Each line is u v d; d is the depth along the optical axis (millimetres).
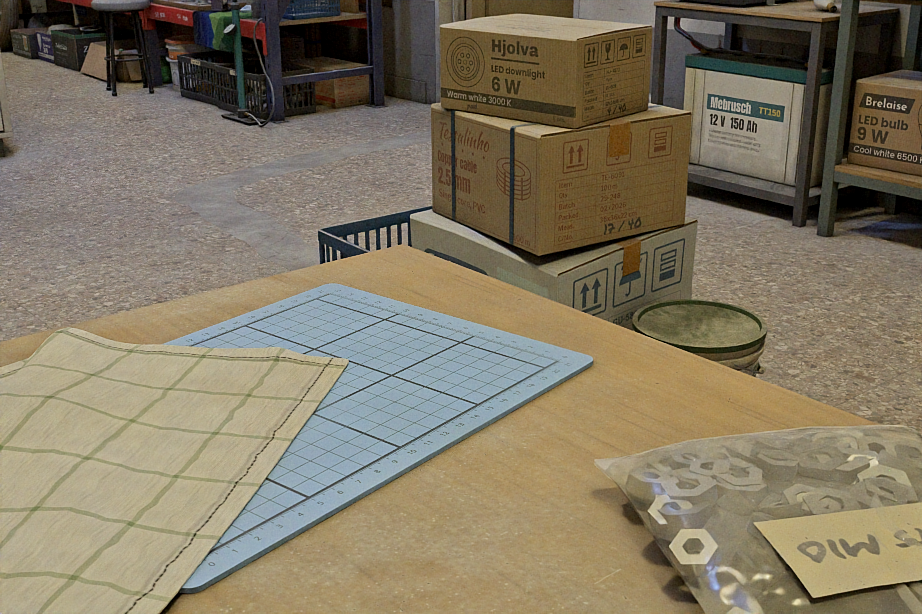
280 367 522
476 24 2140
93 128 4896
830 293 2906
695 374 523
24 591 355
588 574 373
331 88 5279
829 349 2561
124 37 6483
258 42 5715
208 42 5268
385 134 4748
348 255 2537
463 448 456
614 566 377
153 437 457
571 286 2061
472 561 381
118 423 464
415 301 615
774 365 2479
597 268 2094
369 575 373
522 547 388
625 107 2108
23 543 382
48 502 403
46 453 435
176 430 464
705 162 3795
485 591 365
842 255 3197
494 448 456
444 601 360
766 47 3868
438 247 2259
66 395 476
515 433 468
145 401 489
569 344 557
